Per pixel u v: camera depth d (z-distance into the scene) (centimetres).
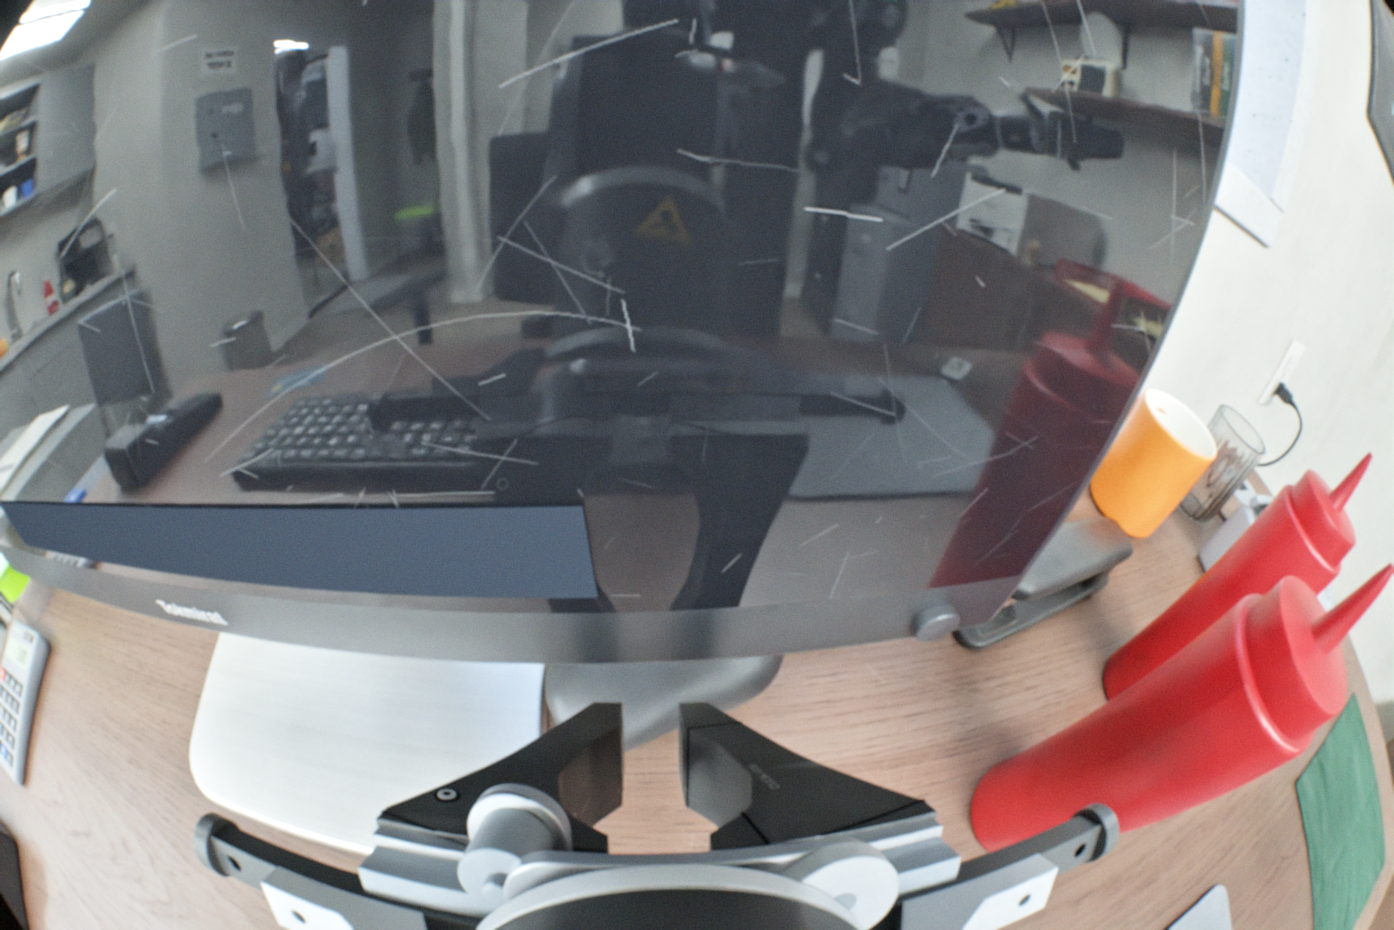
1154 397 30.1
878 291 6.7
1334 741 14.7
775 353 7.2
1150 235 6.0
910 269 6.5
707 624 12.0
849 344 7.2
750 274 6.4
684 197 5.6
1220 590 15.6
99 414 5.4
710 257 6.2
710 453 8.4
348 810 15.5
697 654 13.0
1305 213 21.6
